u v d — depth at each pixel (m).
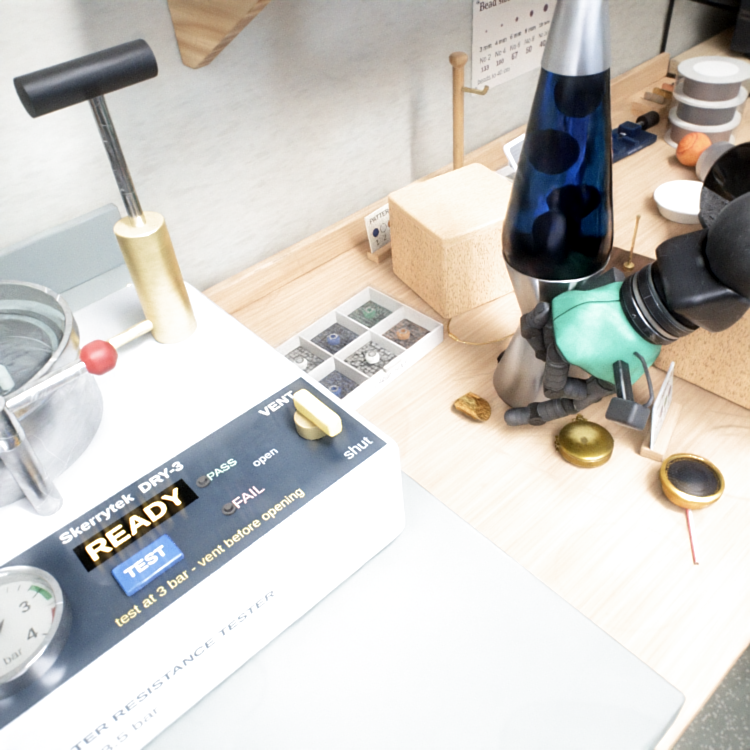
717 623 0.513
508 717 0.362
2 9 0.567
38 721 0.294
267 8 0.721
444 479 0.629
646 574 0.546
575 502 0.600
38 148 0.634
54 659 0.307
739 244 0.452
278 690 0.381
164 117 0.701
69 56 0.617
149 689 0.334
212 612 0.340
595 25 0.468
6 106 0.601
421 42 0.882
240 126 0.764
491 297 0.806
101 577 0.337
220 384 0.432
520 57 1.019
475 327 0.782
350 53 0.817
